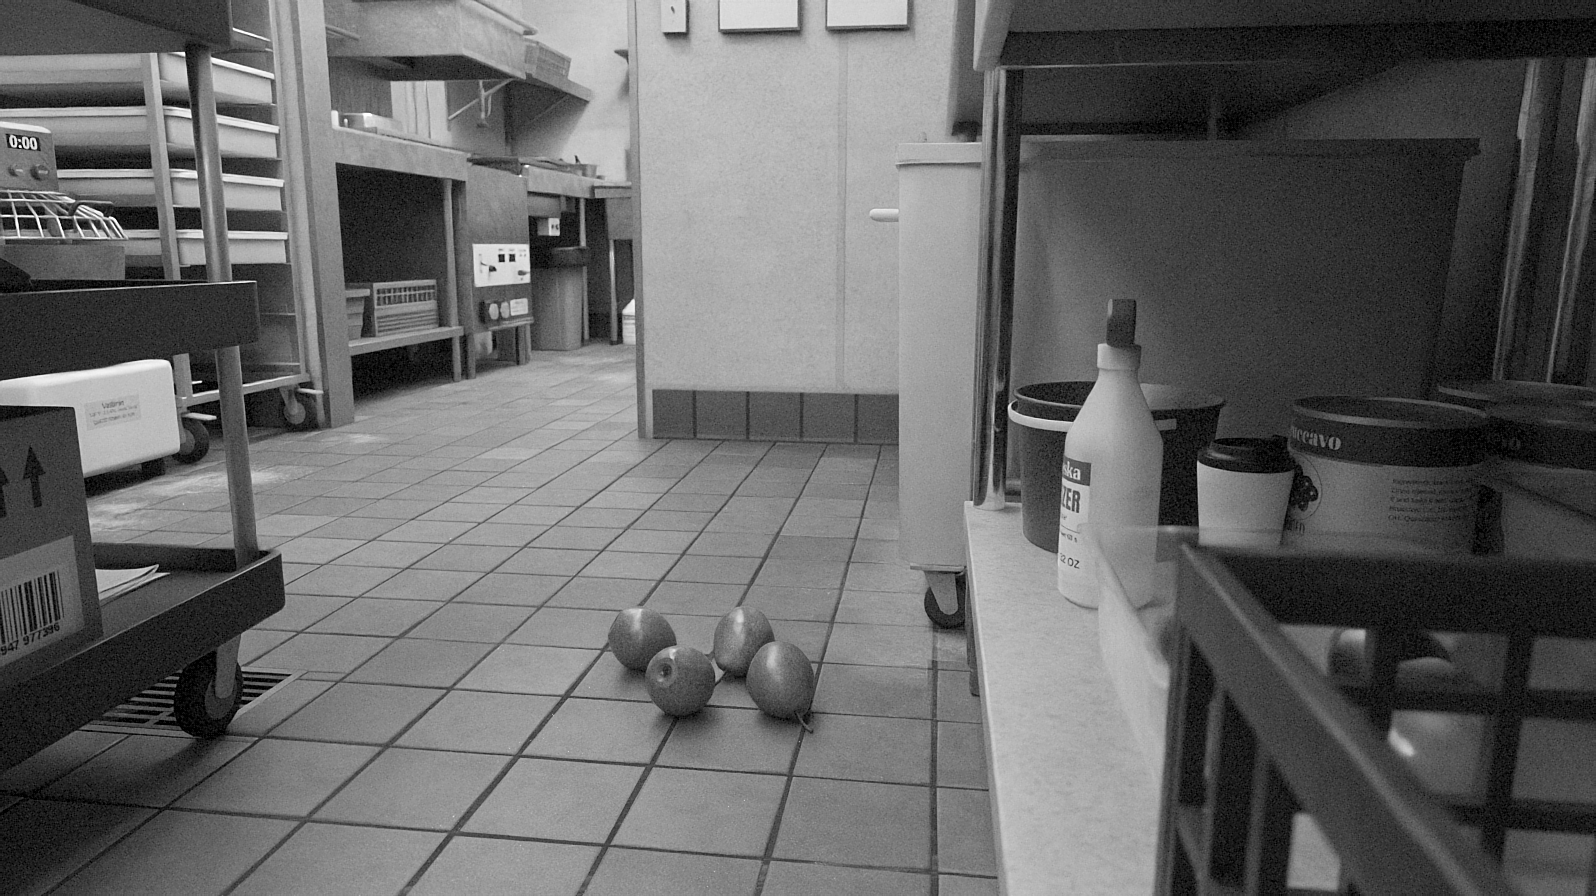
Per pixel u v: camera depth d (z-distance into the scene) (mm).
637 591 1727
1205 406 1031
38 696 895
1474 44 838
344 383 3314
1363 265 1361
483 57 4367
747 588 1750
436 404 3764
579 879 942
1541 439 884
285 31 3046
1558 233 1321
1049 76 2011
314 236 3144
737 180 2944
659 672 1239
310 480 2545
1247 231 1372
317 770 1134
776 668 1236
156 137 2557
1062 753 661
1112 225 1394
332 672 1397
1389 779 217
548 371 4770
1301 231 1363
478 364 5051
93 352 948
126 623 1090
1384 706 384
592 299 6601
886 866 964
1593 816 381
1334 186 1346
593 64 6328
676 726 1242
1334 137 2079
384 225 4362
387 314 3903
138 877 941
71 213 2246
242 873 949
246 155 2940
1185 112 2534
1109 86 2132
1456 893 183
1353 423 891
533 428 3281
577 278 5729
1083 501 912
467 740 1204
